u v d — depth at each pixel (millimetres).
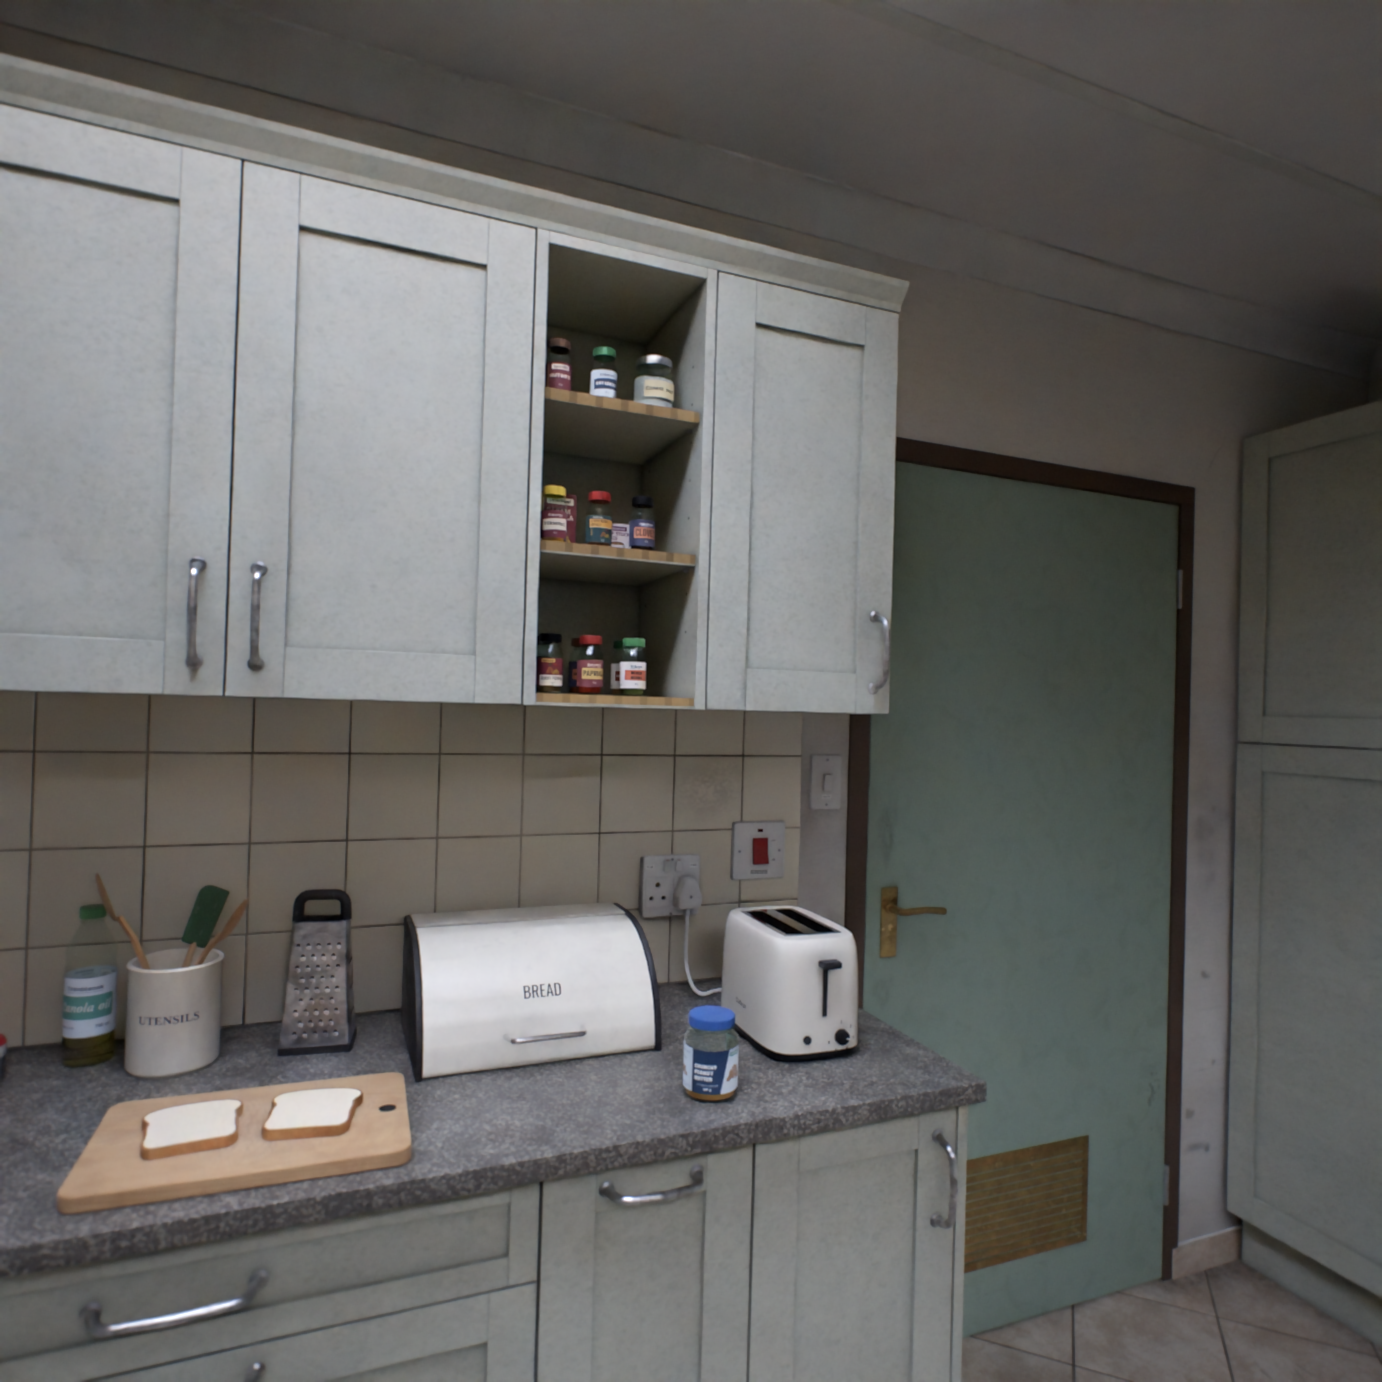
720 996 1715
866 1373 1326
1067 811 2193
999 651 2111
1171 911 2328
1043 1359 2024
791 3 1388
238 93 1497
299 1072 1315
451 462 1317
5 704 1369
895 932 1993
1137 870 2283
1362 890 2106
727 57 1507
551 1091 1275
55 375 1130
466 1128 1158
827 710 1554
